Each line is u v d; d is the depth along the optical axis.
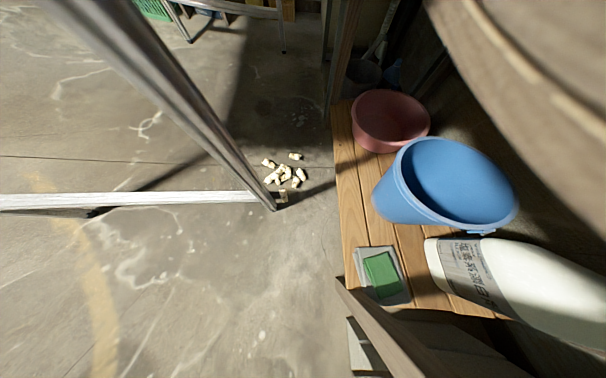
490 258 0.336
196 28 1.302
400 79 0.936
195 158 0.801
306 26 1.444
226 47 1.236
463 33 0.140
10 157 0.757
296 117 0.966
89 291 0.568
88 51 1.073
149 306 0.550
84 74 0.991
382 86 0.979
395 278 0.434
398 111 0.699
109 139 0.821
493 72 0.117
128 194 0.489
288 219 0.688
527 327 0.487
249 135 0.885
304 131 0.919
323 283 0.590
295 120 0.955
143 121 0.882
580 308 0.271
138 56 0.129
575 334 0.279
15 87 0.911
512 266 0.312
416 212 0.347
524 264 0.305
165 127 0.875
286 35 1.366
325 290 0.581
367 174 0.606
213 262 0.605
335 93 0.715
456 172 0.427
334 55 0.650
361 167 0.619
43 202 0.473
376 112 0.742
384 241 0.499
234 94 1.025
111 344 0.519
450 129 0.660
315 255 0.630
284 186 0.757
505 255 0.321
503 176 0.355
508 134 0.107
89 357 0.512
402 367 0.207
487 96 0.119
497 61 0.116
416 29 0.904
